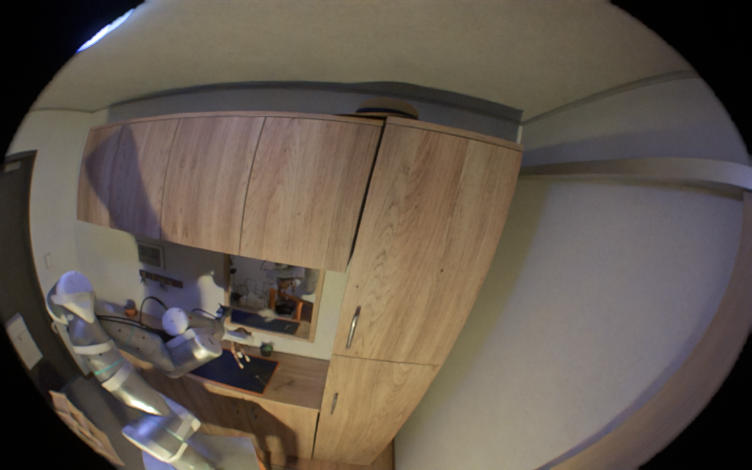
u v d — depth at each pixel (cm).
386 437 97.6
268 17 34.8
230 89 90.1
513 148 62.1
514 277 86.2
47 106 34.7
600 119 48.4
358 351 79.9
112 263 115.9
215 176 70.8
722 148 12.8
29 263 68.8
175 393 94.4
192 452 33.2
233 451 53.2
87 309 31.8
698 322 18.7
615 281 42.5
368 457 107.0
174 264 114.8
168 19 22.5
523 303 76.1
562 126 67.0
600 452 18.2
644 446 9.7
